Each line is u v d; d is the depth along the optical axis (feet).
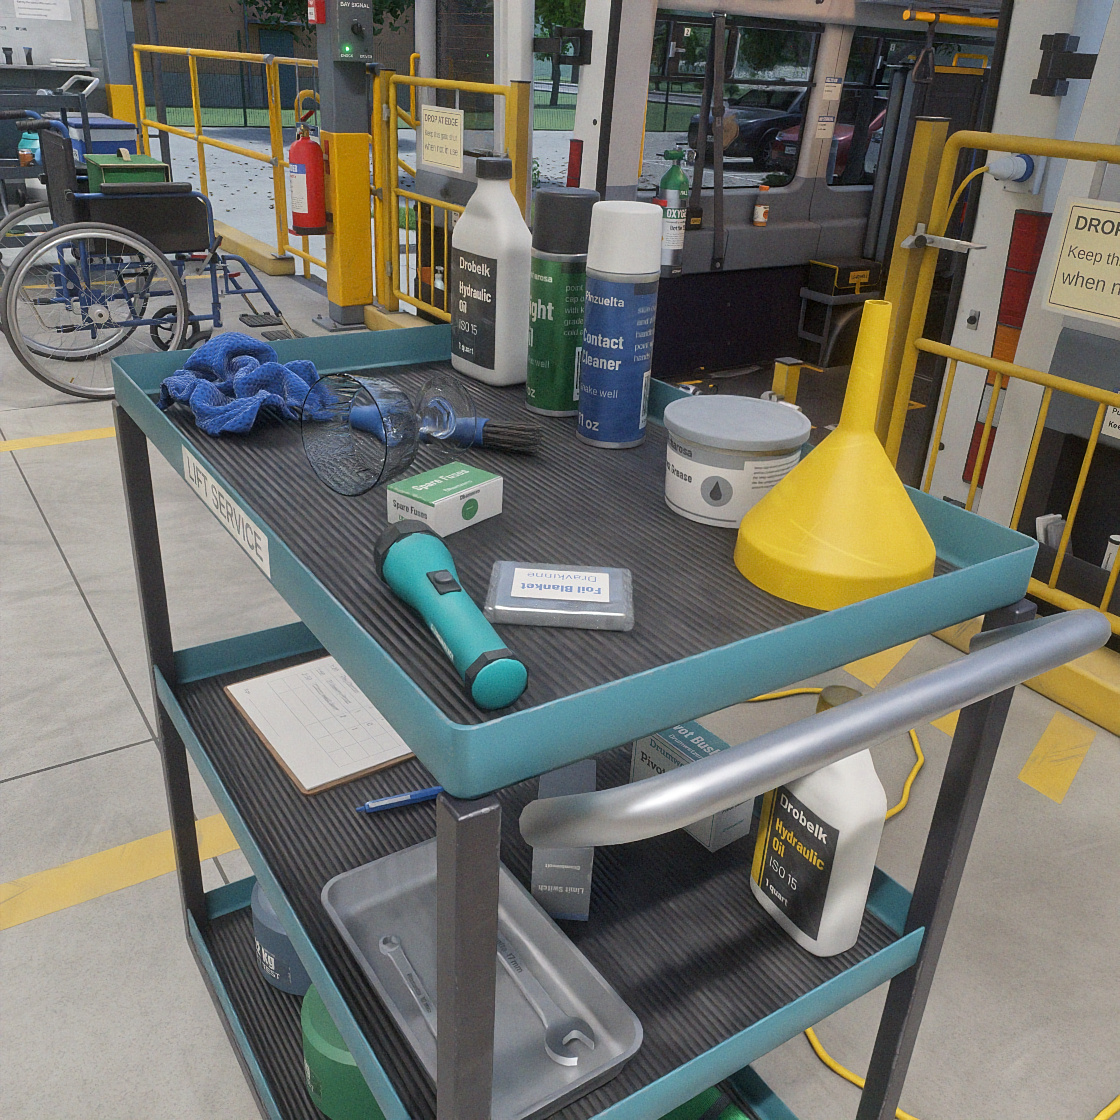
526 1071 2.468
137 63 24.891
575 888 2.863
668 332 14.096
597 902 2.982
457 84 12.659
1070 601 7.218
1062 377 7.374
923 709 1.742
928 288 7.703
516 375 3.659
